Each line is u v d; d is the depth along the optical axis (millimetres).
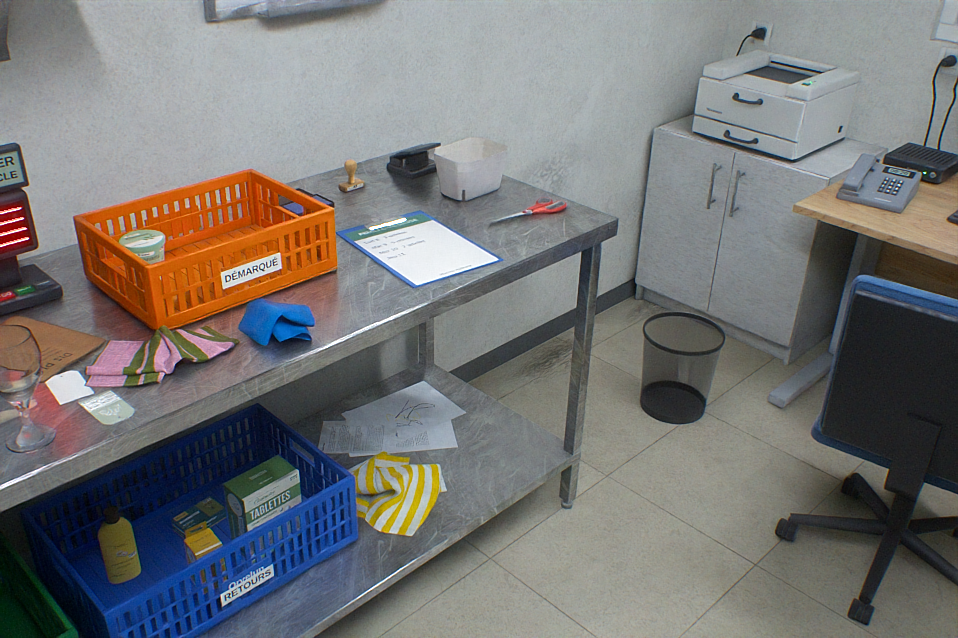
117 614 1750
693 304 3490
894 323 1907
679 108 3479
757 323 3311
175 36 1962
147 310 1656
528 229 2096
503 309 3161
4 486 1294
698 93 3197
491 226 2106
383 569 2118
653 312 3626
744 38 3337
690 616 2278
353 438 2541
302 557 2129
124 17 1870
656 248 3527
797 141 3010
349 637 2195
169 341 1568
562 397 3096
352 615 2254
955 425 1934
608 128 3202
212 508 2219
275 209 1974
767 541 2516
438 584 2349
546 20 2770
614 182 3354
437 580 2361
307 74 2235
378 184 2314
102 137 1931
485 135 2768
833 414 2098
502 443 2542
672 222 3431
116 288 1723
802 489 2711
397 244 2001
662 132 3328
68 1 1782
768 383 3202
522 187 2321
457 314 2993
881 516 2459
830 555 2475
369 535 2214
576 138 3093
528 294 3233
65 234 1952
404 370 2851
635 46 3136
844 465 2814
